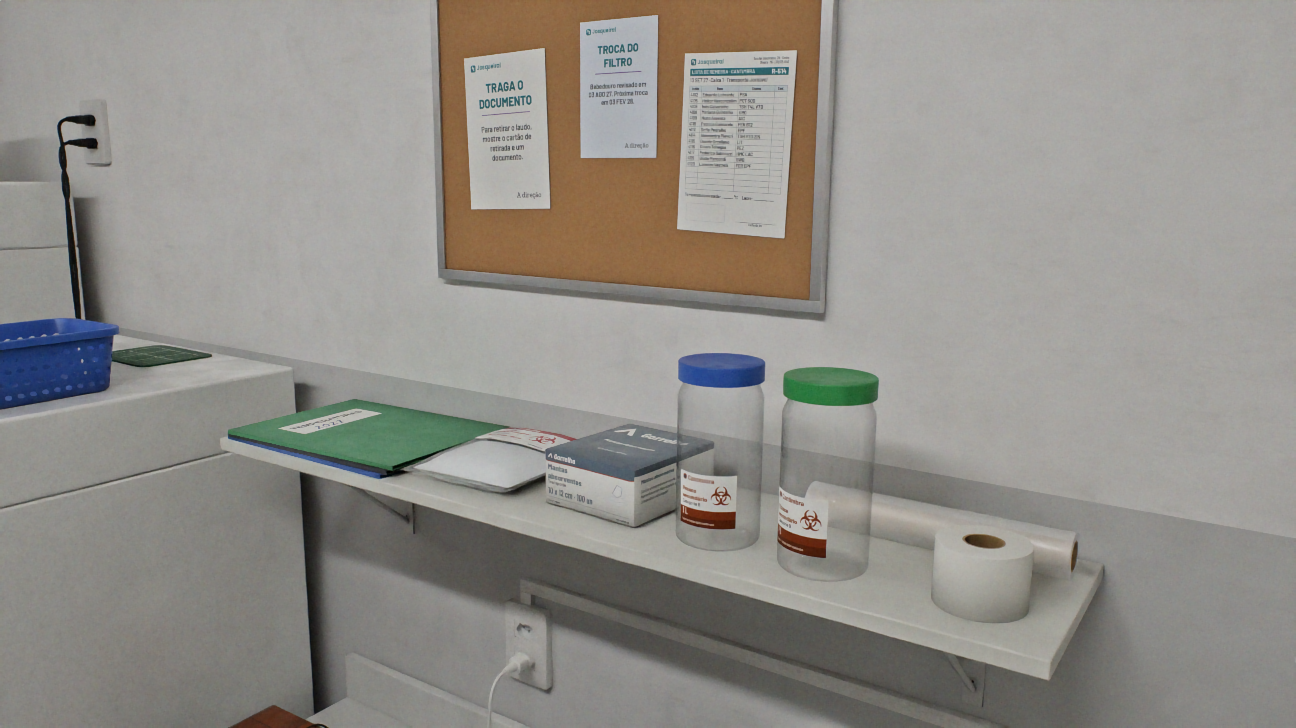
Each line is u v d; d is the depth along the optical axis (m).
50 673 1.351
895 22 1.024
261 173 1.672
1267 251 0.869
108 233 1.987
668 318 1.243
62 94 2.007
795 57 1.078
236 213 1.730
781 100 1.095
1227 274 0.889
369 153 1.511
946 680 1.103
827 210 1.091
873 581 0.935
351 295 1.586
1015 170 0.979
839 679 1.169
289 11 1.567
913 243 1.049
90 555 1.378
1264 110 0.855
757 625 1.237
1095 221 0.945
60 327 1.503
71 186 1.948
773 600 0.922
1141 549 0.966
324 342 1.644
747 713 1.266
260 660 1.637
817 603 0.896
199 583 1.526
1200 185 0.890
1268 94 0.851
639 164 1.217
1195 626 0.949
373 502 1.518
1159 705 0.978
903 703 1.126
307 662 1.719
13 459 1.280
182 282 1.861
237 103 1.680
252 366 1.627
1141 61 0.902
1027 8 0.950
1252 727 0.934
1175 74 0.888
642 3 1.180
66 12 1.950
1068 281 0.967
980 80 0.985
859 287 1.091
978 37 0.980
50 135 2.060
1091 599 0.936
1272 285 0.871
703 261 1.186
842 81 1.066
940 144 1.017
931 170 1.026
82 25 1.923
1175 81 0.889
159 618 1.476
